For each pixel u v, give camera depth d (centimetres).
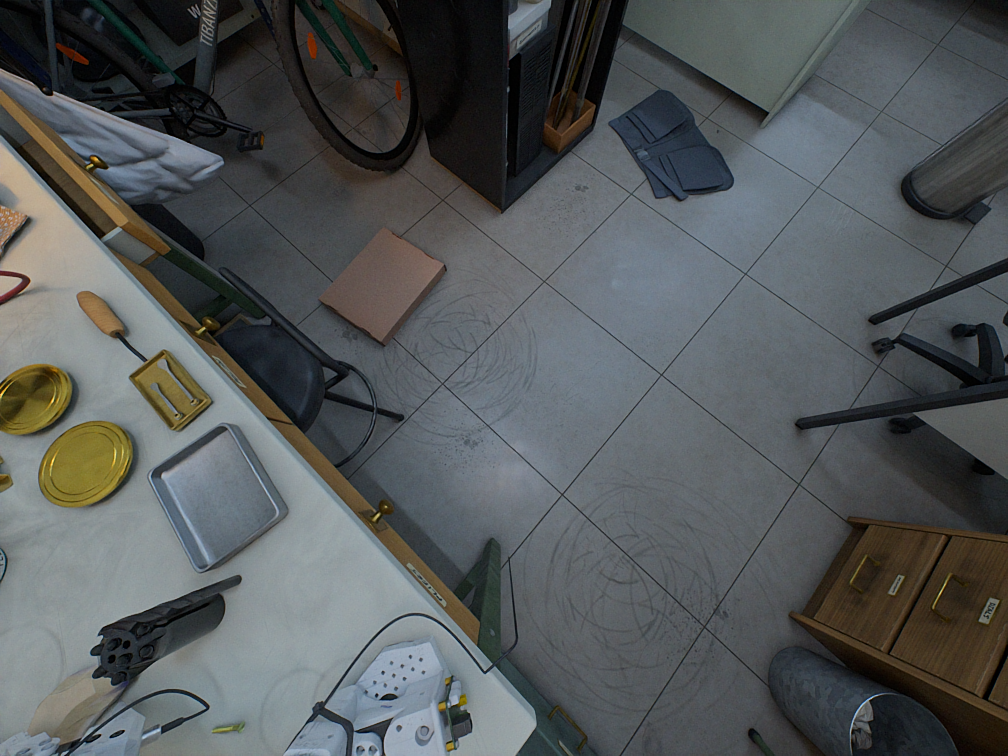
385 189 160.5
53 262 47.9
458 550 121.2
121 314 46.0
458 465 128.6
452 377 137.4
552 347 140.9
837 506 125.8
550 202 159.2
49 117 74.1
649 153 166.6
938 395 91.3
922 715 89.0
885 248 153.8
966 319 145.2
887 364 139.9
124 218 57.6
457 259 151.2
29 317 45.8
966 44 186.2
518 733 34.6
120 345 44.9
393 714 30.0
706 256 152.3
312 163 164.0
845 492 127.1
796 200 160.2
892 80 179.5
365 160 144.0
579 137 164.6
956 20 190.9
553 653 113.5
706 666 112.8
